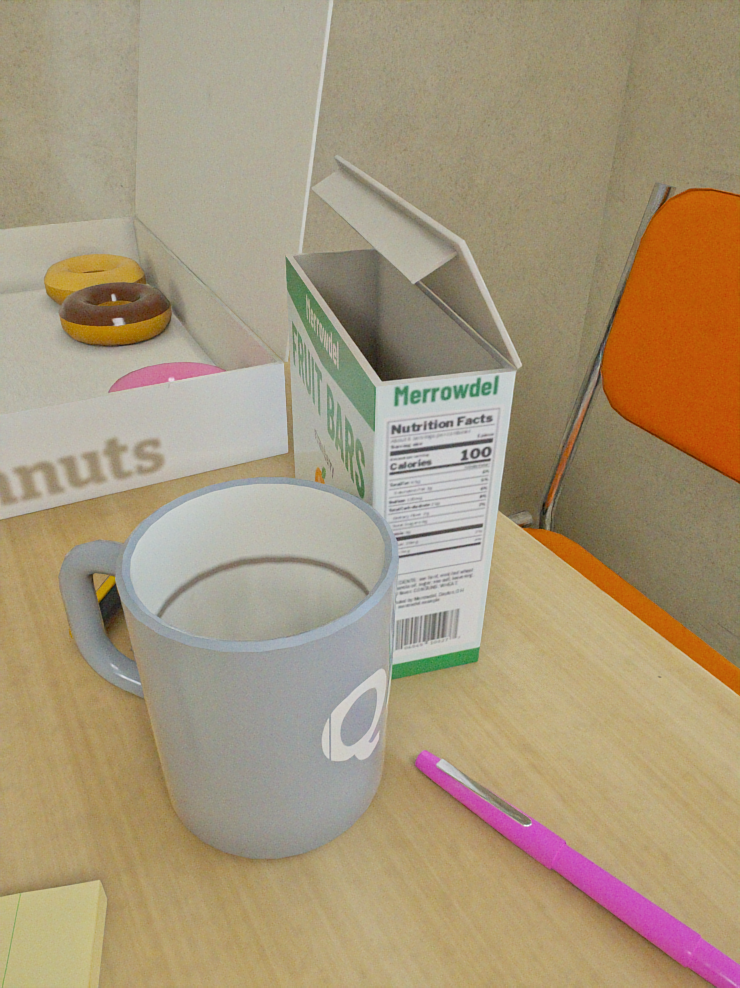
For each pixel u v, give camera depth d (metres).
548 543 0.903
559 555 0.883
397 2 0.836
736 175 0.955
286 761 0.212
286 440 0.453
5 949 0.207
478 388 0.242
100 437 0.398
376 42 0.845
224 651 0.186
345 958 0.216
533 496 1.400
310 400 0.340
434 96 0.913
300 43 0.374
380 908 0.228
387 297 0.357
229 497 0.250
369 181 0.289
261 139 0.428
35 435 0.381
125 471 0.414
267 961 0.215
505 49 0.933
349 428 0.273
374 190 0.289
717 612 1.168
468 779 0.255
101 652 0.269
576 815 0.255
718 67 0.937
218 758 0.211
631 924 0.219
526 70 0.962
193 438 0.423
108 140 0.751
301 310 0.331
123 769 0.268
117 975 0.211
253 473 0.438
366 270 0.364
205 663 0.190
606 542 1.340
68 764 0.269
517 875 0.237
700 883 0.236
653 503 1.221
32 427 0.378
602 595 0.351
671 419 0.765
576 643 0.324
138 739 0.279
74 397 0.509
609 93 1.048
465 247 0.215
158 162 0.625
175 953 0.216
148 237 0.667
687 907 0.229
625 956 0.217
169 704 0.207
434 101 0.916
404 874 0.237
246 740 0.205
